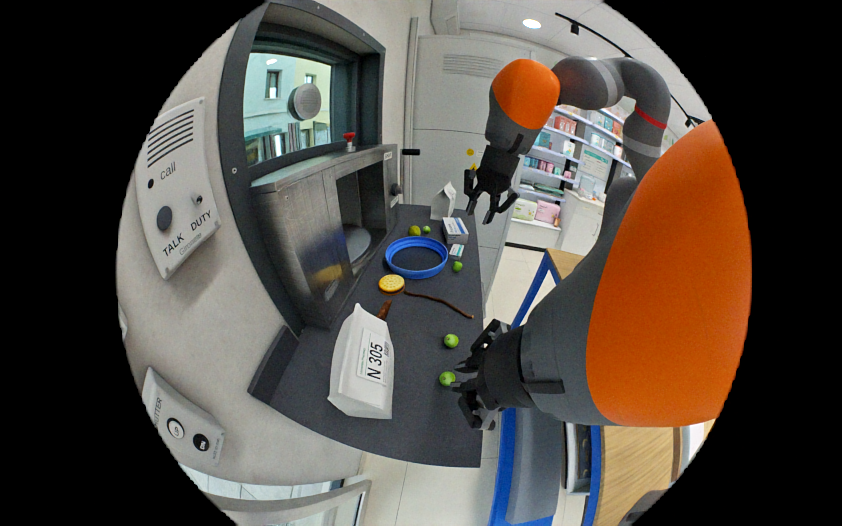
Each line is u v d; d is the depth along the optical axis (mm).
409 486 621
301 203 245
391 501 529
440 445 230
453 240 669
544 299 111
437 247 627
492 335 222
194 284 116
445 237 704
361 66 404
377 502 510
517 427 771
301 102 279
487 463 734
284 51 166
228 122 99
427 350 369
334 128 568
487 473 683
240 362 191
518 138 280
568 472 529
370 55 374
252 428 170
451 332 405
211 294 147
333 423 236
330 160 287
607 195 468
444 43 518
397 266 562
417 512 483
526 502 382
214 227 126
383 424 251
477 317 438
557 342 79
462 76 646
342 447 515
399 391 300
